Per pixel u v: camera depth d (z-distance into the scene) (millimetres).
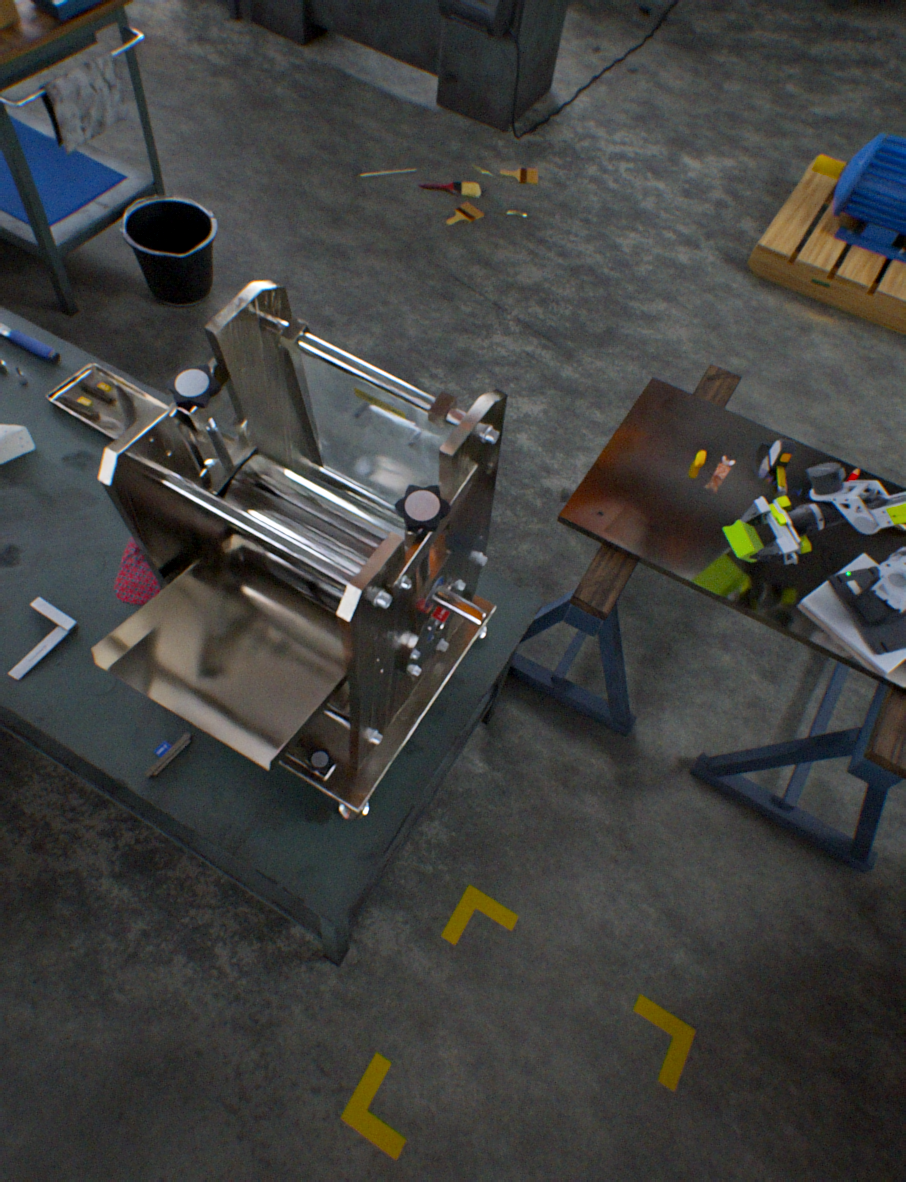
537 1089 1901
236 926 2023
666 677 2504
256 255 3381
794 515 1824
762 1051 1987
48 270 2947
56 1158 1768
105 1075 1843
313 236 3481
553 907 2114
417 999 1974
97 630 1725
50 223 2958
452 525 1224
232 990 1950
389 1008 1959
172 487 1118
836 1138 1916
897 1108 1961
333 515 1276
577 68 4405
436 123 4017
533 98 4124
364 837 1545
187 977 1956
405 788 1602
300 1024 1925
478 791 2258
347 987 1974
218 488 1312
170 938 1997
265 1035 1907
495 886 2128
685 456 2113
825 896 2196
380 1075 1886
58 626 1712
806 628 1862
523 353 3219
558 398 3105
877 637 1835
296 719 1220
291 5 4151
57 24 2543
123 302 3161
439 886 2115
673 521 1995
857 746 1849
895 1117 1951
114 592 1777
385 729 1558
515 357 3203
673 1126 1890
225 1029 1907
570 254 3573
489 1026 1958
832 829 2241
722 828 2268
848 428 3149
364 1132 1828
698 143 4123
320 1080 1871
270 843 1525
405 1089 1877
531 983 2016
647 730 2403
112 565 1813
